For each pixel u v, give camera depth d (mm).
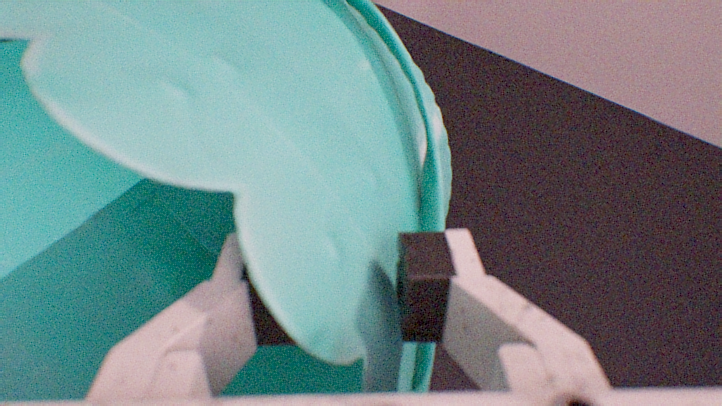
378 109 136
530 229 510
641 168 552
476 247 498
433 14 630
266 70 108
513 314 80
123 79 82
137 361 71
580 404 53
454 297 89
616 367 447
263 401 58
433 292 91
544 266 491
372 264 106
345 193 105
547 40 575
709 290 486
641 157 559
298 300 81
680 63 517
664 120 580
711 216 526
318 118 111
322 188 100
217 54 101
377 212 114
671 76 533
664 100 559
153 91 83
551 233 509
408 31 640
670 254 503
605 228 514
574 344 74
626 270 492
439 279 89
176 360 71
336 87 125
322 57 129
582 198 530
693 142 572
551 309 470
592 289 482
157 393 67
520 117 580
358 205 108
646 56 530
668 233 514
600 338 459
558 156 555
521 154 555
